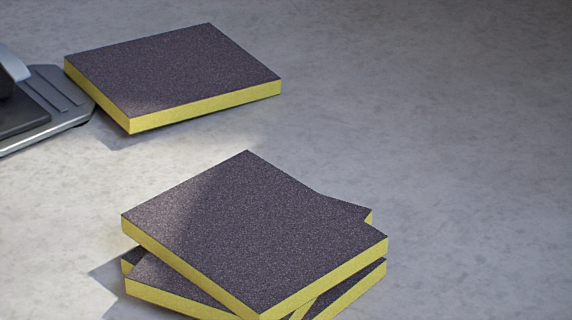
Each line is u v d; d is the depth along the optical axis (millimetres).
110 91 936
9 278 812
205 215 799
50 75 976
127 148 921
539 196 874
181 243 778
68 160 910
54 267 820
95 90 944
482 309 786
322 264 762
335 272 761
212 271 757
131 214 800
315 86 983
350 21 1060
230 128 940
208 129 939
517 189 881
